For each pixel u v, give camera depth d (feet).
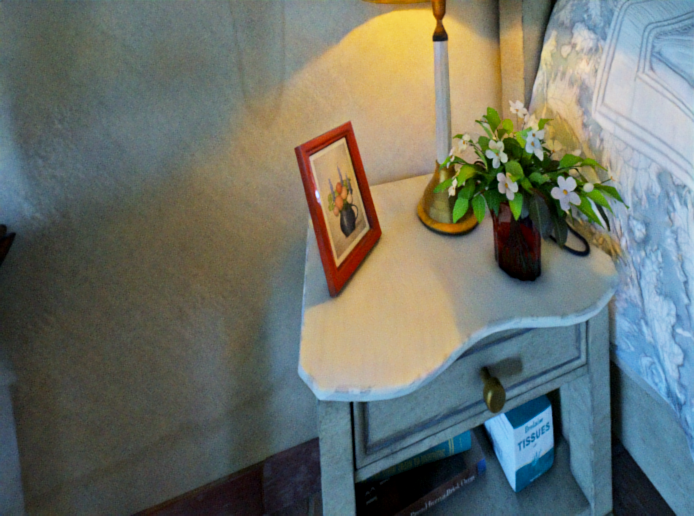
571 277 1.297
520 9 2.198
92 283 1.897
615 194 1.154
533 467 1.459
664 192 1.354
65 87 1.838
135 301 1.961
